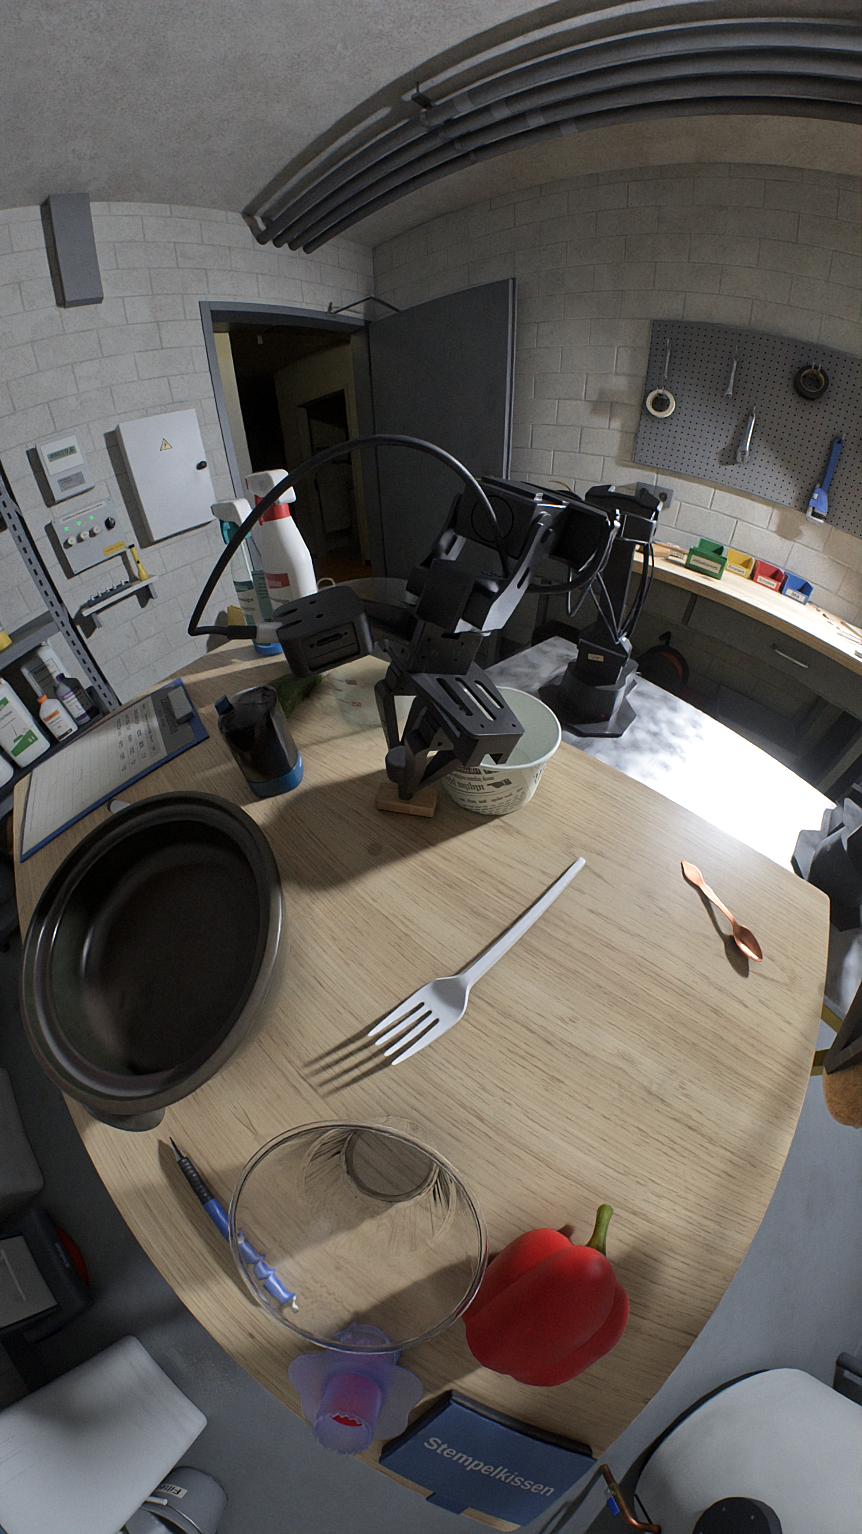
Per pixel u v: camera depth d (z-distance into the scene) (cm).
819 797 52.2
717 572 82.4
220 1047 14.1
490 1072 18.9
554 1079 18.3
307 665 16.7
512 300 71.4
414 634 19.2
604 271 51.2
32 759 89.3
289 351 195.3
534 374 99.4
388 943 25.3
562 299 67.7
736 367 54.2
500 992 22.6
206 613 152.1
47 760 40.4
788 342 36.6
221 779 36.8
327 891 28.2
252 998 16.0
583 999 21.8
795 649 71.3
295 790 35.5
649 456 98.3
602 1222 10.2
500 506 15.4
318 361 214.5
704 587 78.0
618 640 52.5
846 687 64.2
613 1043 19.4
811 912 23.2
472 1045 20.2
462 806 33.6
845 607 80.3
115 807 32.2
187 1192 12.0
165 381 73.0
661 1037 19.1
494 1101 17.6
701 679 146.1
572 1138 15.5
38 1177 36.8
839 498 59.8
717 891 26.2
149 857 27.2
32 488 62.2
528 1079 18.4
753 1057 16.5
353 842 31.3
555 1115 16.6
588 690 62.4
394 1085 18.5
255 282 62.2
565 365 89.8
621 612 50.1
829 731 105.0
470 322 85.1
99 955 21.5
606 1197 12.4
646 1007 20.7
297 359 219.1
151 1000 19.9
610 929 25.1
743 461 76.4
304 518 384.3
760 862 27.6
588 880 28.1
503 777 28.3
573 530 19.1
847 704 66.1
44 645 88.3
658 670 126.8
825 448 52.9
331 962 24.2
